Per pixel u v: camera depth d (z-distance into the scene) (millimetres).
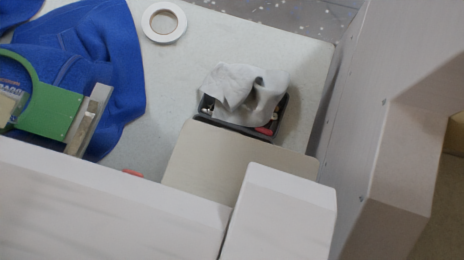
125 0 986
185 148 627
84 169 392
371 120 544
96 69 727
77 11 979
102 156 861
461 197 601
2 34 966
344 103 763
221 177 612
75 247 357
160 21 976
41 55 663
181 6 988
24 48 670
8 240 360
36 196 371
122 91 895
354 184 527
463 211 596
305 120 898
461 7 392
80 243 358
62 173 381
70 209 367
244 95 853
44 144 644
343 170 606
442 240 585
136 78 926
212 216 372
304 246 345
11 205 369
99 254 355
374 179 470
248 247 345
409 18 539
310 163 617
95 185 375
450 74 399
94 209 366
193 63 943
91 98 639
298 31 1800
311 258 342
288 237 347
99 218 364
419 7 515
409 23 530
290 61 941
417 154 479
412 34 501
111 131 783
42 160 392
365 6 908
